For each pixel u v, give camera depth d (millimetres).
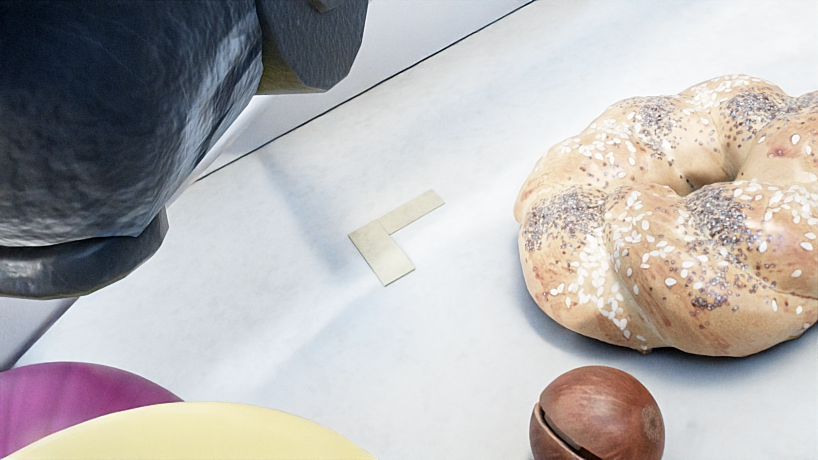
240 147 354
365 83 367
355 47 59
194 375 258
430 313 250
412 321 250
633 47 331
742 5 330
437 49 375
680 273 198
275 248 298
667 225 208
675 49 321
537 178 249
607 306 212
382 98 359
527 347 228
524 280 249
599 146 243
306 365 248
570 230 225
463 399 220
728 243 200
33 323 195
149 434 104
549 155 251
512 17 381
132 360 272
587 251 219
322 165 332
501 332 235
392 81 368
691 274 197
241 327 270
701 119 242
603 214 225
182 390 254
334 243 291
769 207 203
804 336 202
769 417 188
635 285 205
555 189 243
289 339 259
